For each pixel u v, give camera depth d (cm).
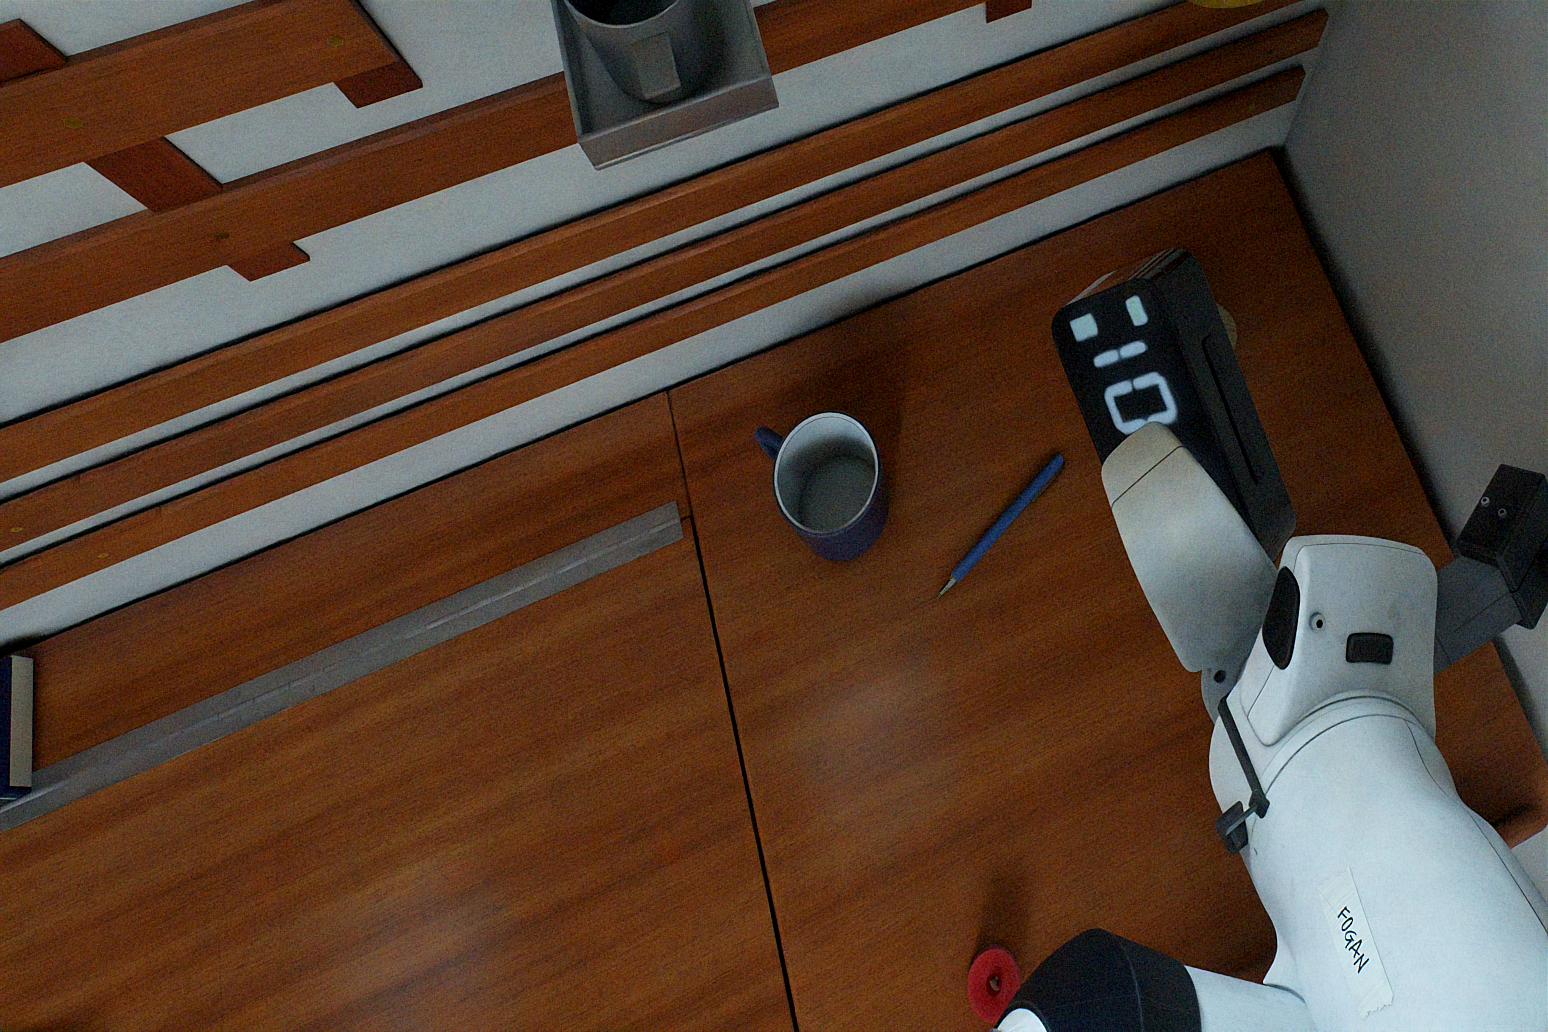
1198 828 78.8
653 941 74.3
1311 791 38.2
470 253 64.7
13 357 55.9
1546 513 44.7
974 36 68.3
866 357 90.9
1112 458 49.8
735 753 79.0
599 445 86.9
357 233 59.2
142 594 81.0
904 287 93.2
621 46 45.4
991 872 77.0
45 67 43.4
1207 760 80.5
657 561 83.7
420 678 79.7
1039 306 93.5
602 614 82.1
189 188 51.4
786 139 68.8
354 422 74.2
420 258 63.1
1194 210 97.9
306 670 79.4
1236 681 48.2
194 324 59.6
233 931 73.2
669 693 80.2
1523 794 80.9
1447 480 89.2
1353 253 94.6
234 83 47.1
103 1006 71.2
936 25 65.8
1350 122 88.7
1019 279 94.4
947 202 83.3
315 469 74.8
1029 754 80.0
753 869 76.2
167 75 45.4
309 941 73.2
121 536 71.3
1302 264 96.4
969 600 83.9
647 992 73.1
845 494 85.9
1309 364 92.9
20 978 71.5
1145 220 97.2
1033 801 78.8
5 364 56.1
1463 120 73.4
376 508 84.1
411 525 83.8
